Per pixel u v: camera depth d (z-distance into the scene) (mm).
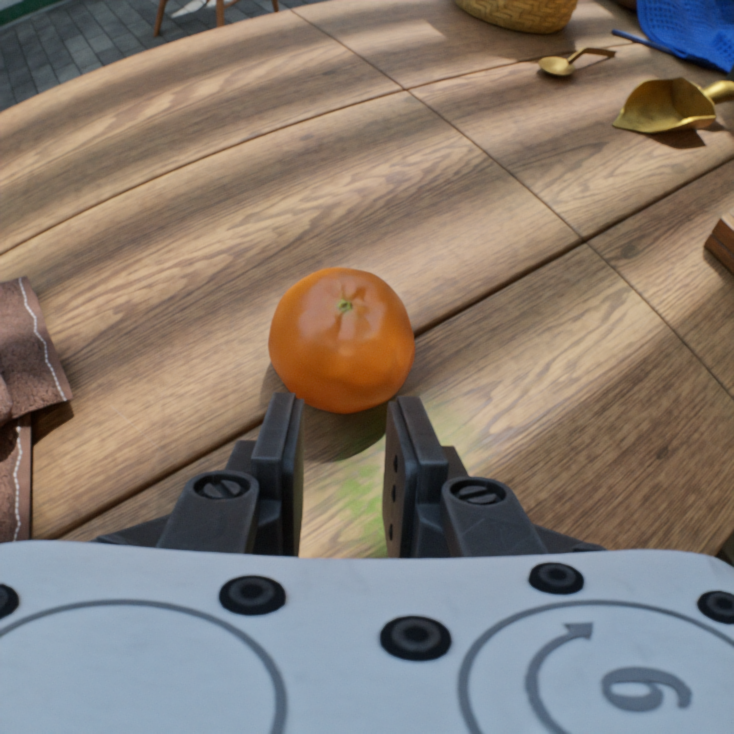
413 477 98
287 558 59
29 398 229
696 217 367
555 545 85
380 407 266
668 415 276
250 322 285
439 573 57
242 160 349
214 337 278
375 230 324
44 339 251
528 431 266
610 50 483
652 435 269
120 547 58
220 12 1928
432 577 56
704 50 552
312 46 438
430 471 96
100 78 402
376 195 340
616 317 307
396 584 54
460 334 291
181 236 312
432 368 279
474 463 255
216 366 270
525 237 333
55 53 2035
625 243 341
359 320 229
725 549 1074
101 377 261
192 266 301
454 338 290
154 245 307
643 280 325
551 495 249
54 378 241
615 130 413
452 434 262
